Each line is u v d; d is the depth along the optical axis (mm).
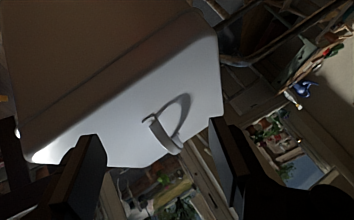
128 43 160
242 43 2396
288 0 1595
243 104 2228
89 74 155
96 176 89
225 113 2244
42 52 185
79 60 169
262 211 55
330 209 53
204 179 1977
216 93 256
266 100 2300
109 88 149
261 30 2384
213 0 834
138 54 152
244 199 58
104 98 148
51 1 208
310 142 2343
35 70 179
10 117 604
